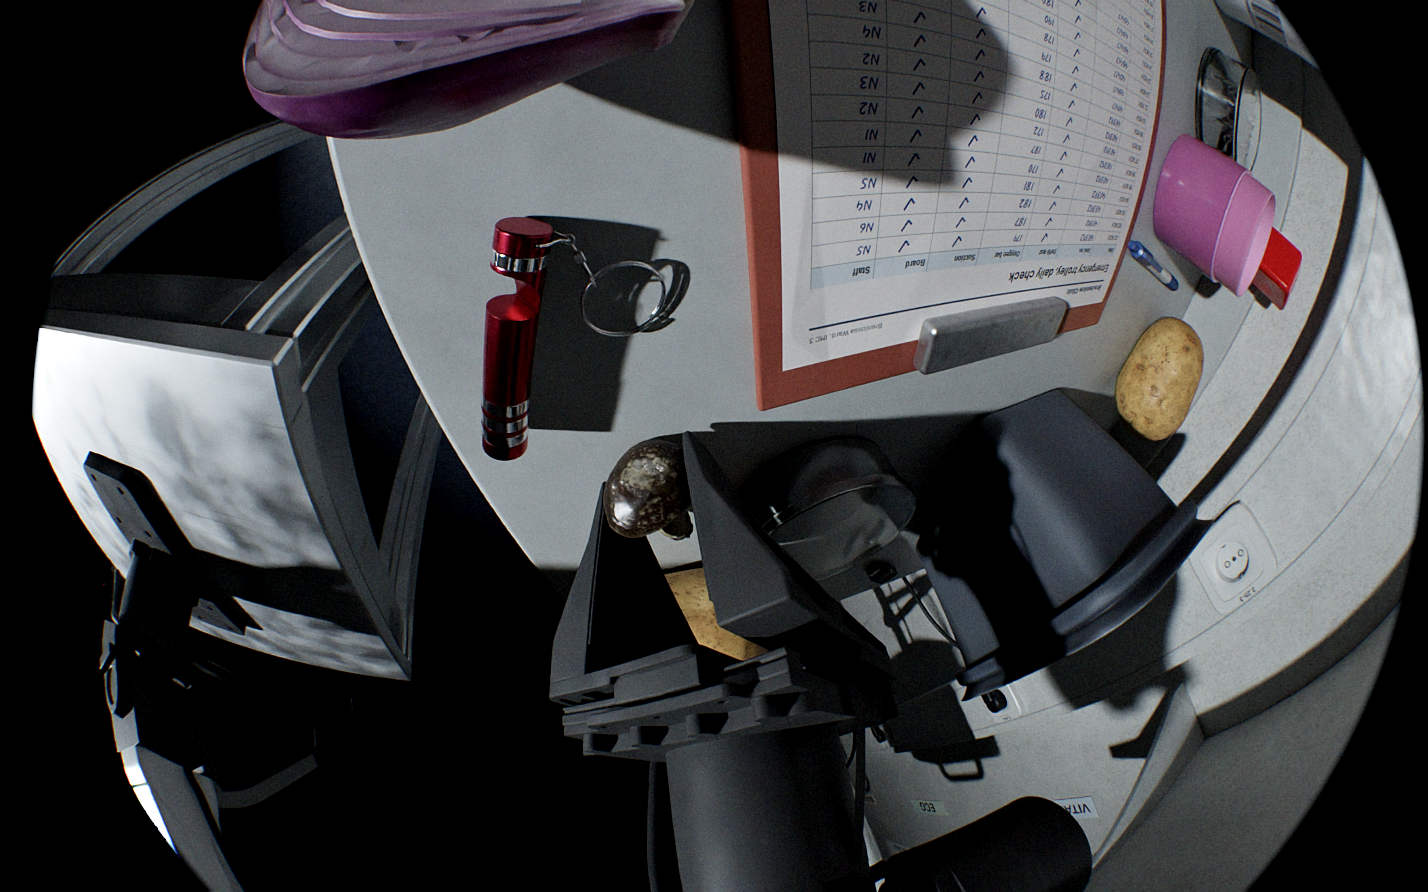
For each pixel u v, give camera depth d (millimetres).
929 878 64
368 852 1569
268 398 84
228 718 1120
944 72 82
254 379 77
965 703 595
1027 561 191
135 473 55
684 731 98
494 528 1558
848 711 104
